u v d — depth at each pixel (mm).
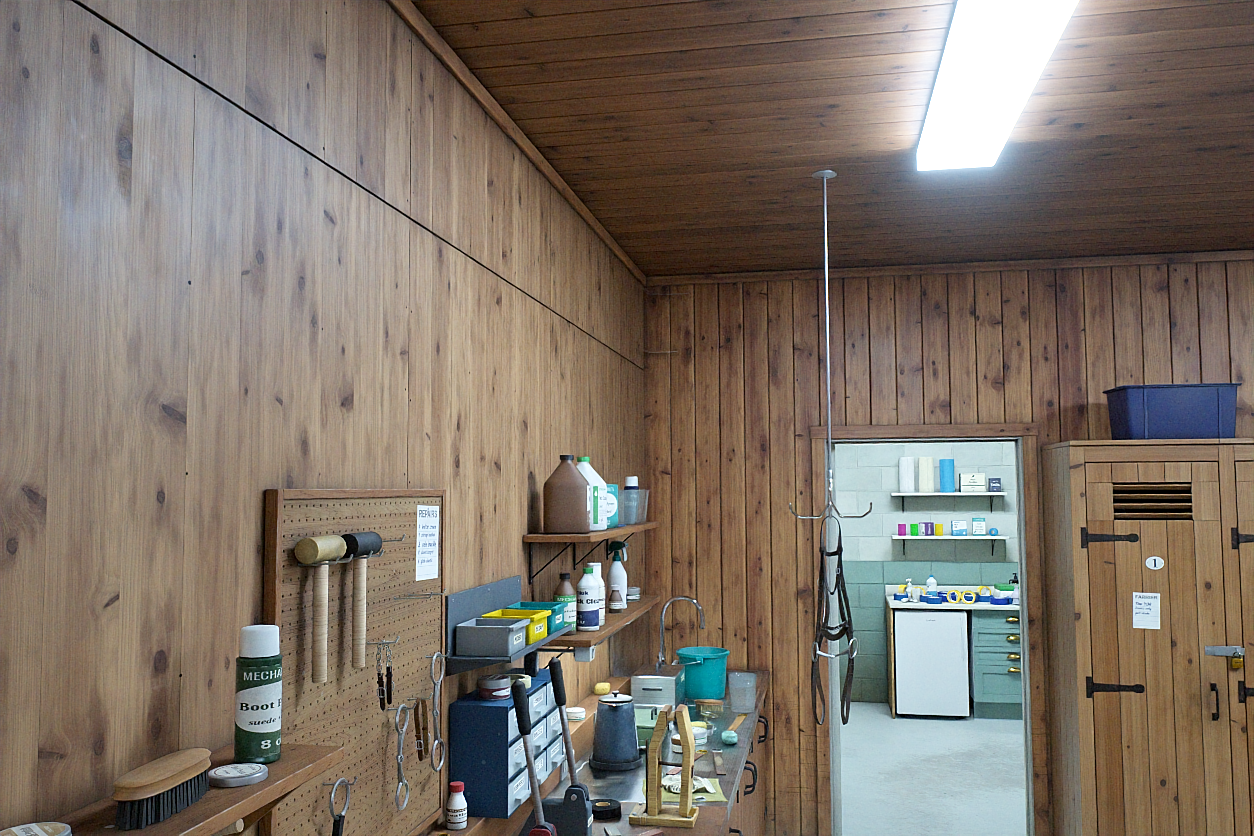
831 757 5042
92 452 1315
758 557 5175
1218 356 4829
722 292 5300
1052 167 3577
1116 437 4642
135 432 1398
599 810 2829
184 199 1515
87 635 1300
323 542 1774
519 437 3153
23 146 1210
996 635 7908
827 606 3638
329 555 1790
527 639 2694
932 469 8502
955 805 5806
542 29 2485
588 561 4036
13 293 1191
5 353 1178
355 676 1987
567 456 3243
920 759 6794
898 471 8687
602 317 4369
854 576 8699
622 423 4761
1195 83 2838
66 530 1268
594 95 2902
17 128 1201
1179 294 4880
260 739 1473
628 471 4882
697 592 5222
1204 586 4227
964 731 7569
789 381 5204
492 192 2936
